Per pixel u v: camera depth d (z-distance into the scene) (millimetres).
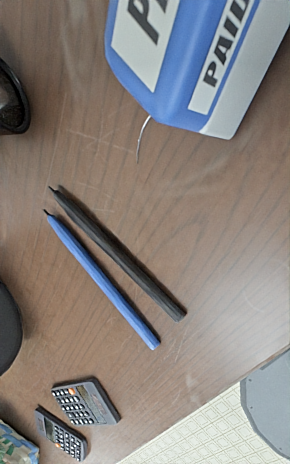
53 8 166
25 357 381
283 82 138
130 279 237
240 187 167
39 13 171
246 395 875
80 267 254
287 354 742
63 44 172
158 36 92
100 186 206
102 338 292
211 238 190
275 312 197
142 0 90
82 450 434
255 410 890
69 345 323
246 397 880
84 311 282
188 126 117
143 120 172
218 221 182
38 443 524
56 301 293
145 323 255
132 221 209
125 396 326
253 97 145
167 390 289
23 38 181
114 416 347
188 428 1478
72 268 259
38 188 230
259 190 164
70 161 206
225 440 1399
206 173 171
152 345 252
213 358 242
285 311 193
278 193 160
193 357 251
